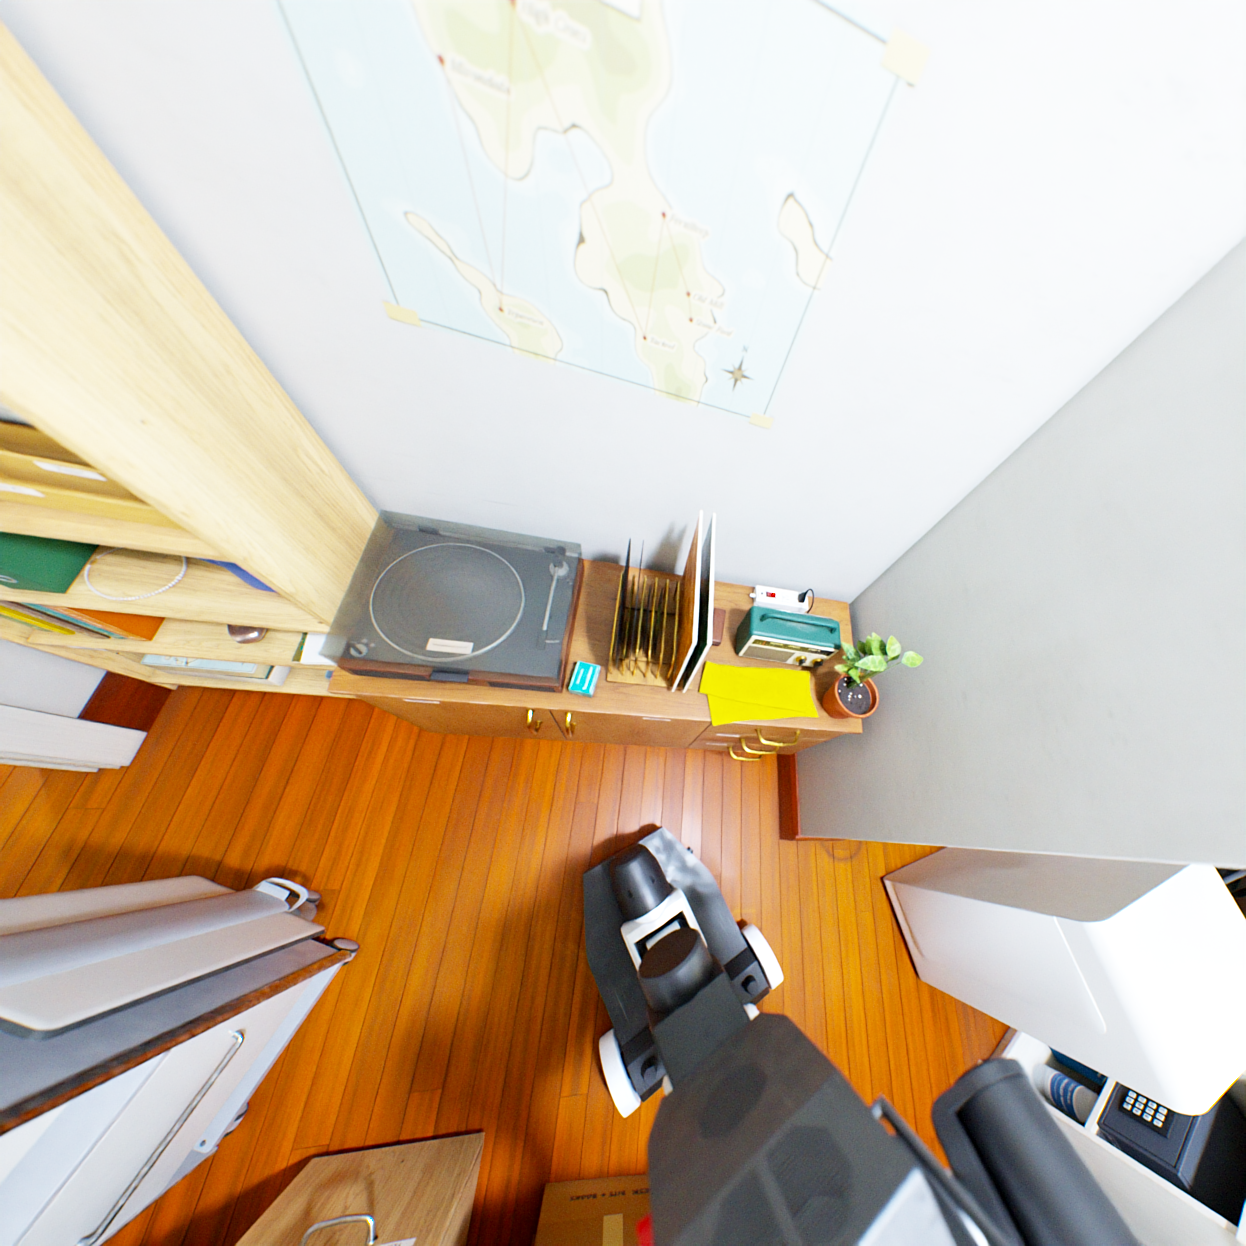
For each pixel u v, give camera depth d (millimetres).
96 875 1138
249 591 900
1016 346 630
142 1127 716
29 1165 611
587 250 531
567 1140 1194
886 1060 1485
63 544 803
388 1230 859
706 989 607
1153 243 517
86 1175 651
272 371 682
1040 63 397
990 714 791
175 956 726
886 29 380
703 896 1370
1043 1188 357
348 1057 1139
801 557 1136
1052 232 509
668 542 1083
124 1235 946
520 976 1299
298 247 533
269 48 395
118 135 447
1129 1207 1178
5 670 983
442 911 1307
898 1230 281
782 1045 459
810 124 433
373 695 873
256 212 503
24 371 409
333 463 816
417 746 1453
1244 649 472
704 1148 384
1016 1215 364
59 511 615
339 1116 1096
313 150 455
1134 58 394
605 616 1076
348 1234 850
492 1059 1214
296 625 900
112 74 410
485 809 1438
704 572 887
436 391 710
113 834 1175
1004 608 787
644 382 689
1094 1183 360
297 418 724
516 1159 1153
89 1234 718
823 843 1713
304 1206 910
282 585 731
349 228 515
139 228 484
